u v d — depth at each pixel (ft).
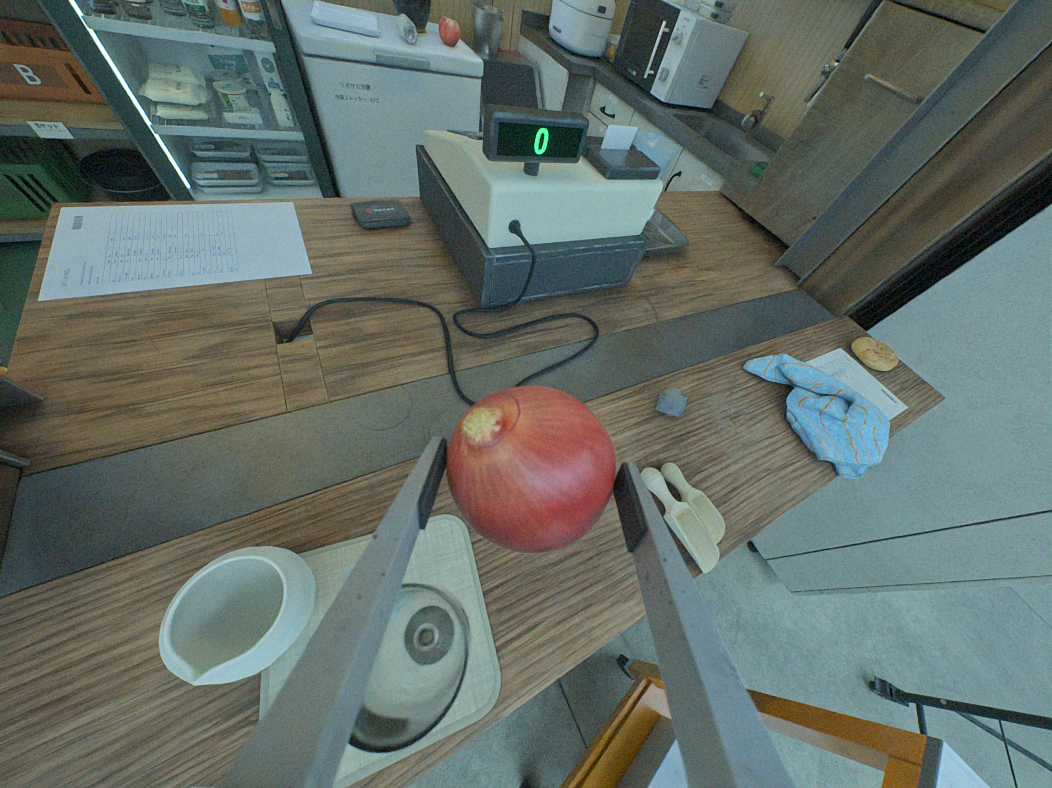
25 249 4.740
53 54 3.810
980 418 2.392
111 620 0.869
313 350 1.441
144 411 1.165
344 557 1.045
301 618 0.817
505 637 1.028
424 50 4.518
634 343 1.904
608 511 1.322
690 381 1.832
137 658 0.842
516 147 1.301
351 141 4.917
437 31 5.160
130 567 0.932
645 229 2.678
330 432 1.257
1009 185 1.986
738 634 3.978
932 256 2.584
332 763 0.204
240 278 1.566
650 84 4.990
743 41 4.699
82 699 0.788
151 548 0.965
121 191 4.779
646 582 0.340
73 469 1.026
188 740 0.789
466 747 2.978
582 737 3.201
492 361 1.619
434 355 1.564
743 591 4.271
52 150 4.914
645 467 1.469
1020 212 2.614
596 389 1.655
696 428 1.656
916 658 4.278
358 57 4.262
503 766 2.963
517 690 0.966
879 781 3.489
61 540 0.932
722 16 4.456
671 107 5.030
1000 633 4.728
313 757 0.178
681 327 2.081
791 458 1.682
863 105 2.335
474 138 1.551
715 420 1.713
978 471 2.474
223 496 1.071
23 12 4.011
